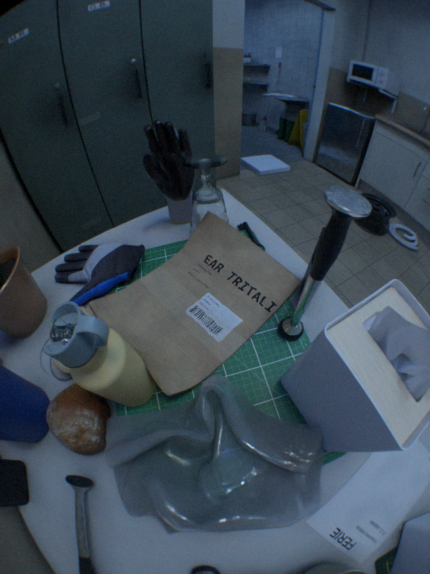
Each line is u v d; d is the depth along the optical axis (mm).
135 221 494
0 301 235
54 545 135
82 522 163
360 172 1869
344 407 179
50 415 213
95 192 976
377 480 218
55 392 283
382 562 128
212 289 379
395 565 112
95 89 549
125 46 430
